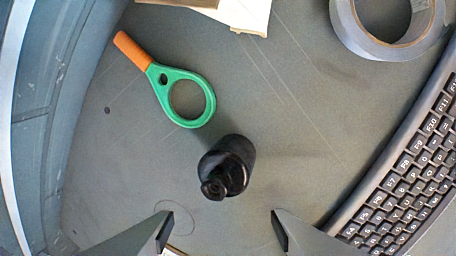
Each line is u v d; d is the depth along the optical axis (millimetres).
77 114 259
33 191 190
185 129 258
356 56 249
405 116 254
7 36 100
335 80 251
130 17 249
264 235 268
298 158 259
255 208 265
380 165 241
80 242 284
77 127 262
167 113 245
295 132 256
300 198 263
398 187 236
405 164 233
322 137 257
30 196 182
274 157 259
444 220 265
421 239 268
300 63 250
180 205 267
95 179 268
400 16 245
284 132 257
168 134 259
